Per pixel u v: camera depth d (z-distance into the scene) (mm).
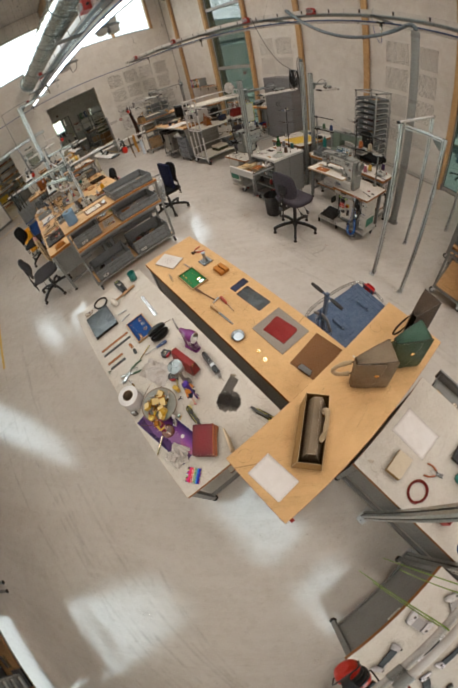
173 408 1863
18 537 2138
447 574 1001
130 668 1353
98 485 2417
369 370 1242
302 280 3334
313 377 1861
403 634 865
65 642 1469
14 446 2760
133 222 3901
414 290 3008
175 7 4245
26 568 1937
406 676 233
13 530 2183
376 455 1521
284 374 1911
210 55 5463
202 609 1708
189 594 1795
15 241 5957
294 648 1400
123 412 2800
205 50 5456
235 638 1525
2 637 1203
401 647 812
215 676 1305
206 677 1302
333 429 1346
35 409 2995
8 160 7807
